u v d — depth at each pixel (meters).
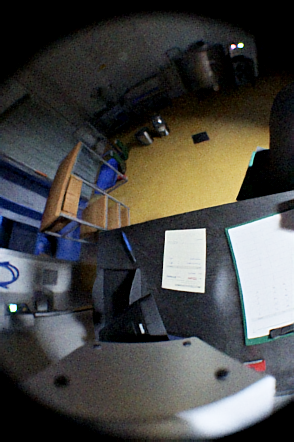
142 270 0.406
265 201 0.289
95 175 2.679
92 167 2.617
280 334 0.174
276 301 0.210
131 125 2.749
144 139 1.949
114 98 2.288
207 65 1.109
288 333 0.163
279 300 0.207
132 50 1.221
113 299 0.422
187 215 0.388
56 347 0.363
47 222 0.867
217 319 0.267
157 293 0.361
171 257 0.373
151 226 0.437
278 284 0.221
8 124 0.871
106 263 0.489
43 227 0.907
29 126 1.216
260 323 0.211
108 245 0.510
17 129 1.035
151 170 1.841
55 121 1.680
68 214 0.898
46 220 0.901
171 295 0.341
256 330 0.210
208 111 1.707
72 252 2.285
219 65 1.089
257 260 0.263
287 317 0.183
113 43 1.005
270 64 1.312
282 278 0.220
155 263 0.392
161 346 0.071
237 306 0.255
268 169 0.363
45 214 0.975
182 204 1.447
